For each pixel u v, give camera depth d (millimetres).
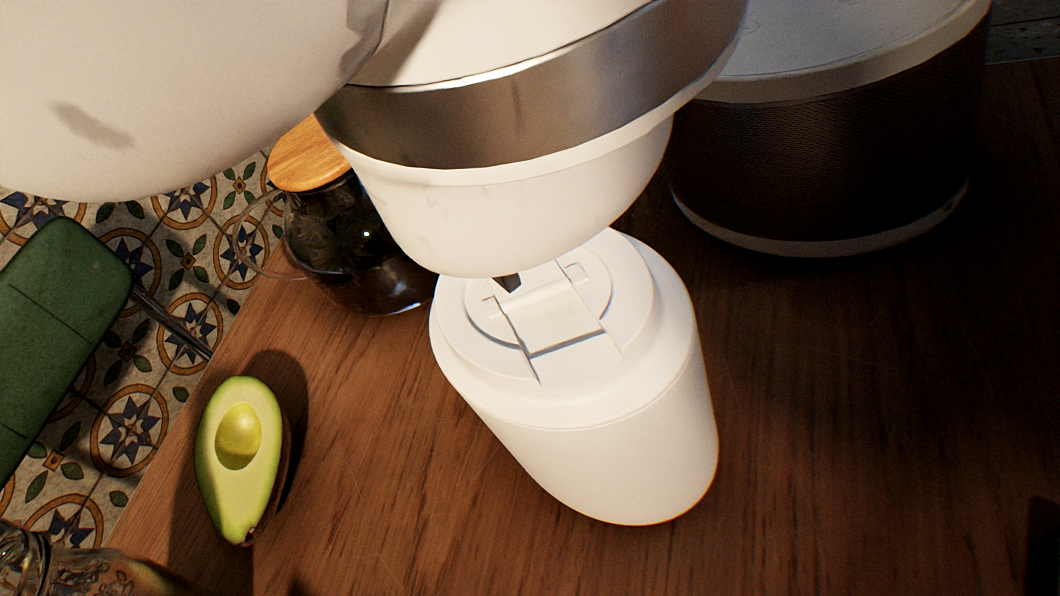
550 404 172
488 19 65
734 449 226
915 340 217
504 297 196
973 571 173
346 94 86
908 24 185
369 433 325
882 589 181
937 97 194
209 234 1083
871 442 205
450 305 204
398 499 289
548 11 64
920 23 183
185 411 426
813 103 201
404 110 82
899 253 239
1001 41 948
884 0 196
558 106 74
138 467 970
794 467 212
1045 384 191
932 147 206
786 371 233
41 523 854
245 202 1148
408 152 90
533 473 220
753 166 231
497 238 114
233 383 365
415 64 73
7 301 668
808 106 202
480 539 256
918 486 191
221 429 351
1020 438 186
